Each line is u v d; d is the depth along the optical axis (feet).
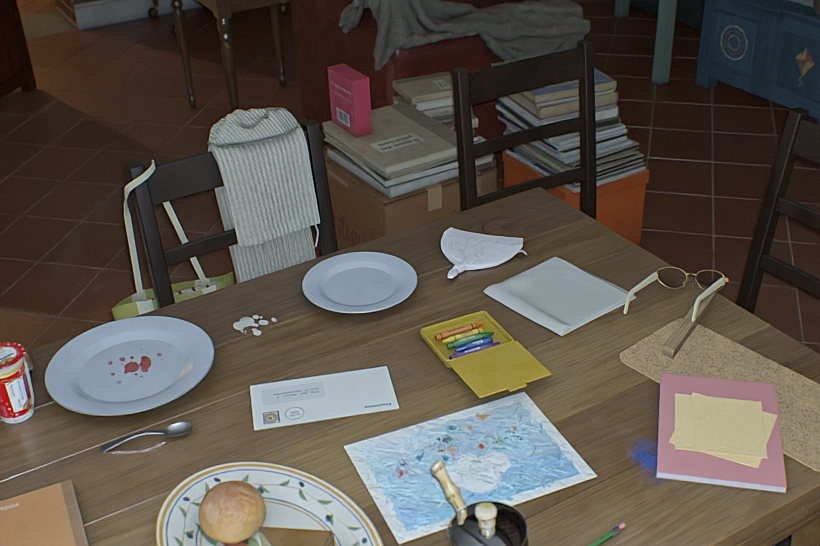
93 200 12.817
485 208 6.903
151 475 4.745
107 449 4.897
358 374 5.344
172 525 4.363
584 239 6.494
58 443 4.965
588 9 18.850
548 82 8.204
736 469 4.589
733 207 12.054
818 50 13.394
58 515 4.491
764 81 14.299
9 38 15.527
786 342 5.464
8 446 4.959
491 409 5.062
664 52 15.239
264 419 5.054
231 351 5.576
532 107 10.282
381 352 5.518
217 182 6.781
